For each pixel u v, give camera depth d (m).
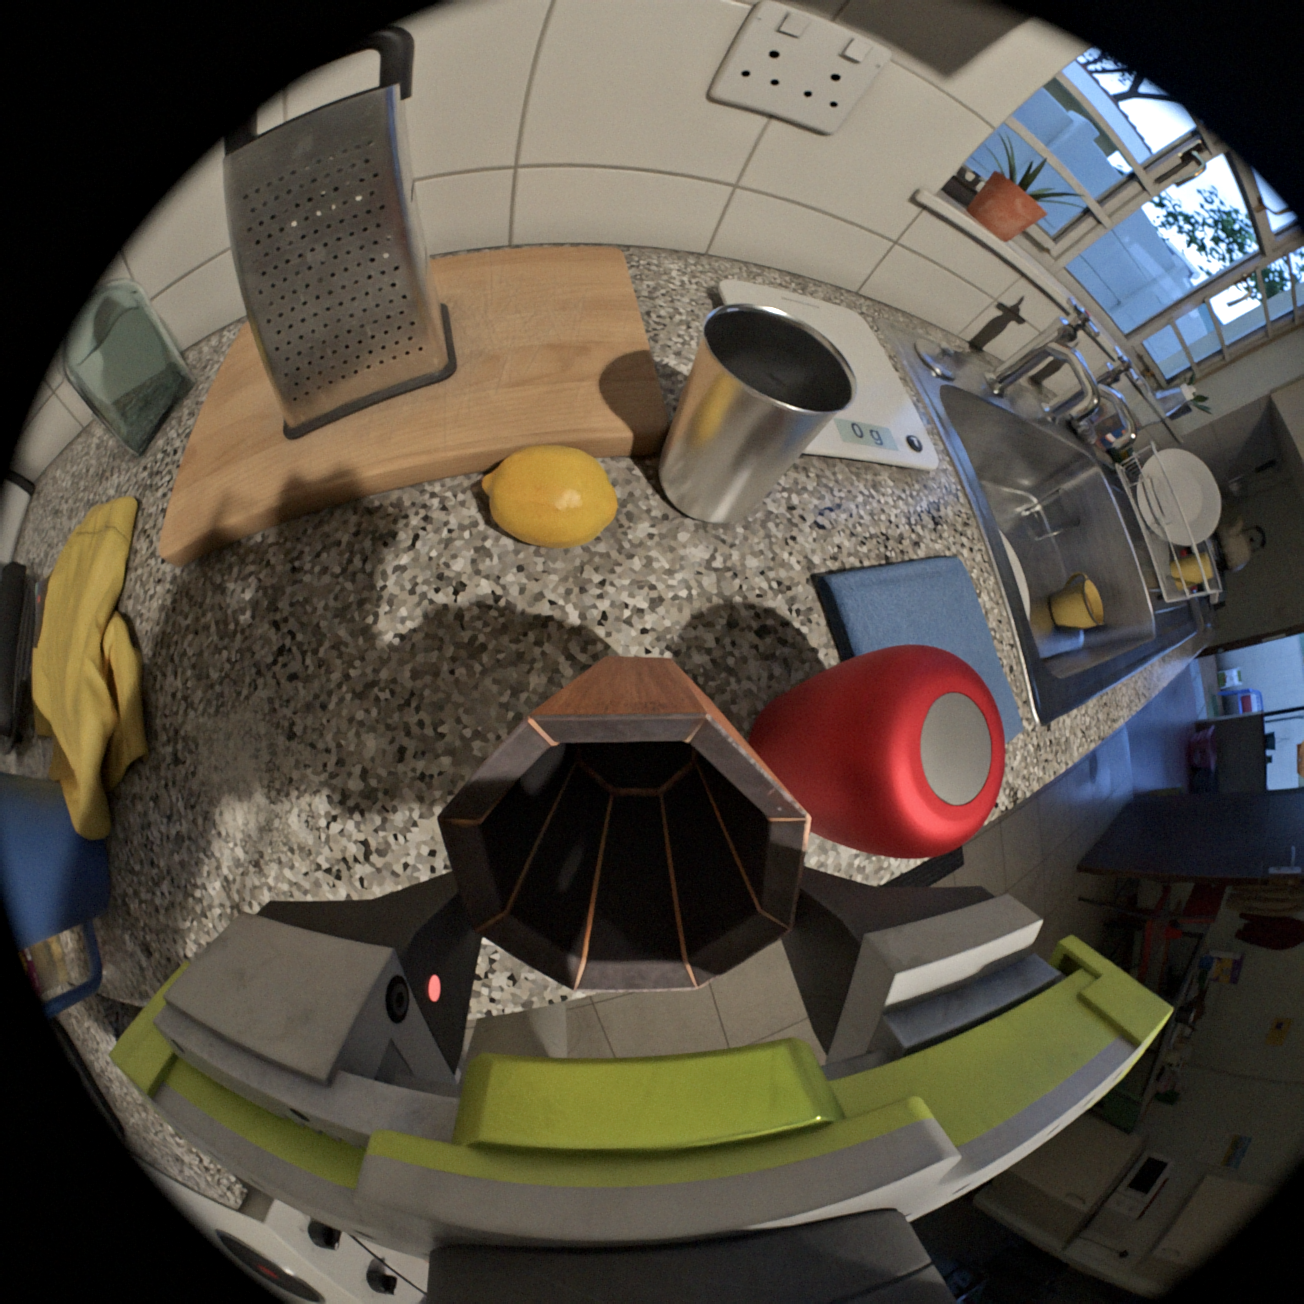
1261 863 0.810
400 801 0.177
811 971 0.085
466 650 0.199
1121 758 2.083
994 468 0.595
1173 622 0.631
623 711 0.075
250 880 0.133
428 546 0.197
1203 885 1.209
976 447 0.529
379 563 0.186
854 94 0.105
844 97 0.110
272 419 0.143
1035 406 0.492
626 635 0.228
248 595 0.152
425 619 0.193
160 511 0.116
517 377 0.204
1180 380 0.500
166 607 0.123
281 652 0.160
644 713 0.074
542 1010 0.408
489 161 0.136
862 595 0.267
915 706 0.139
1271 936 0.852
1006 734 0.301
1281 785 3.106
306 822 0.155
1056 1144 1.109
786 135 0.162
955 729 0.145
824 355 0.173
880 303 0.391
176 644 0.126
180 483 0.112
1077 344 0.417
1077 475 0.606
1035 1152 1.137
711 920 0.107
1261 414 0.394
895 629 0.275
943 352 0.374
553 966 0.093
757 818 0.099
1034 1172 0.999
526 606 0.212
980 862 1.481
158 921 0.090
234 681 0.145
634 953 0.103
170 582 0.124
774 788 0.083
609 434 0.218
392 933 0.055
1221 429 0.540
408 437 0.178
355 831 0.165
